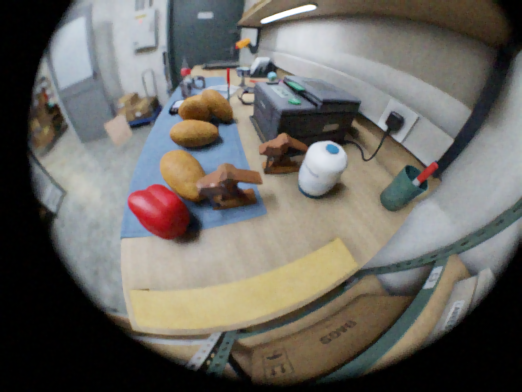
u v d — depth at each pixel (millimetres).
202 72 903
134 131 1405
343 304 255
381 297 195
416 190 178
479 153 126
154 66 1380
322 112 290
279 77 883
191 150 289
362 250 170
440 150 192
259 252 159
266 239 177
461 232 134
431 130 207
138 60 1177
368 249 170
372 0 189
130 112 1262
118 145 1113
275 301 80
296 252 166
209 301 66
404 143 272
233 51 1899
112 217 534
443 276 85
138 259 88
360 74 396
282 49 823
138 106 1307
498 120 79
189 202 194
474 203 123
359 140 430
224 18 1479
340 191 270
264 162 296
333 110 301
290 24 678
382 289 281
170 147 280
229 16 1487
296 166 302
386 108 296
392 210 230
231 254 148
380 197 259
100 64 785
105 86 1019
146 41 1032
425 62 208
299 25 609
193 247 140
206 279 108
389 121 275
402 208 241
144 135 1399
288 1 339
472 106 132
